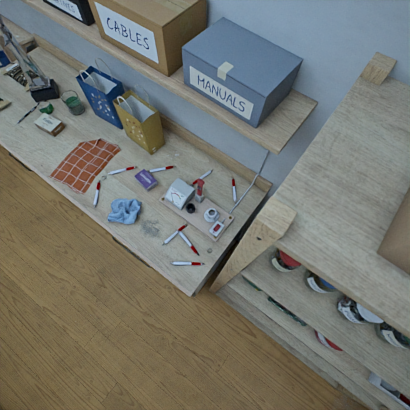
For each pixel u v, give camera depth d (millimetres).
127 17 580
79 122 1232
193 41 567
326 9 488
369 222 361
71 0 681
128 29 609
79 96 1300
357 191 381
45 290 1749
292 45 580
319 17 505
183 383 1564
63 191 1079
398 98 465
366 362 586
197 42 566
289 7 525
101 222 1030
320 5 489
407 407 821
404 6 419
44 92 1238
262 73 534
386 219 364
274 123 609
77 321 1679
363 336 608
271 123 609
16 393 1509
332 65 559
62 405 1495
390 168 401
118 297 1750
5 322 1659
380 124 438
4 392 1508
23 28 1435
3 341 1615
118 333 1660
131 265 1842
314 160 401
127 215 1011
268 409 1528
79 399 1510
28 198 2021
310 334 930
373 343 603
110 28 649
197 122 1065
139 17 557
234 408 1523
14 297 1722
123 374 1570
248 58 552
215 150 1115
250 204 1092
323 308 631
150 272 1828
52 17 749
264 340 1679
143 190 1097
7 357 1581
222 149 1106
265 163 989
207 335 1677
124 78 1162
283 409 1531
